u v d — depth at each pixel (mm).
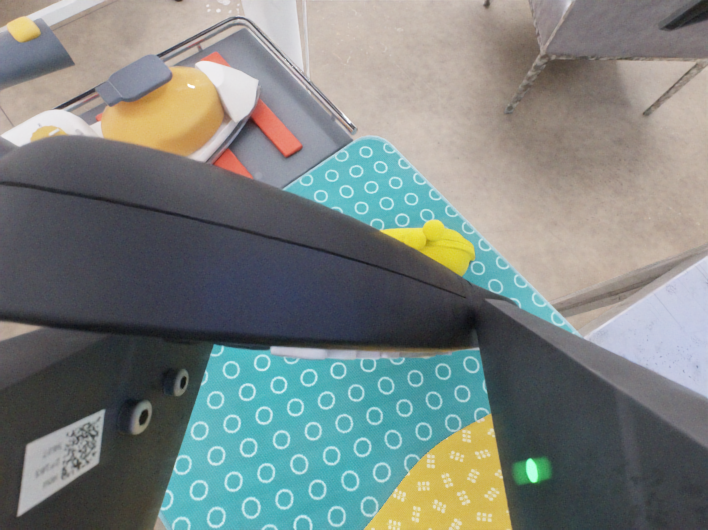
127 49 1526
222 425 287
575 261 1330
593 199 1414
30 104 1420
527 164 1449
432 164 1427
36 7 1572
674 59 1280
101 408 56
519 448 80
